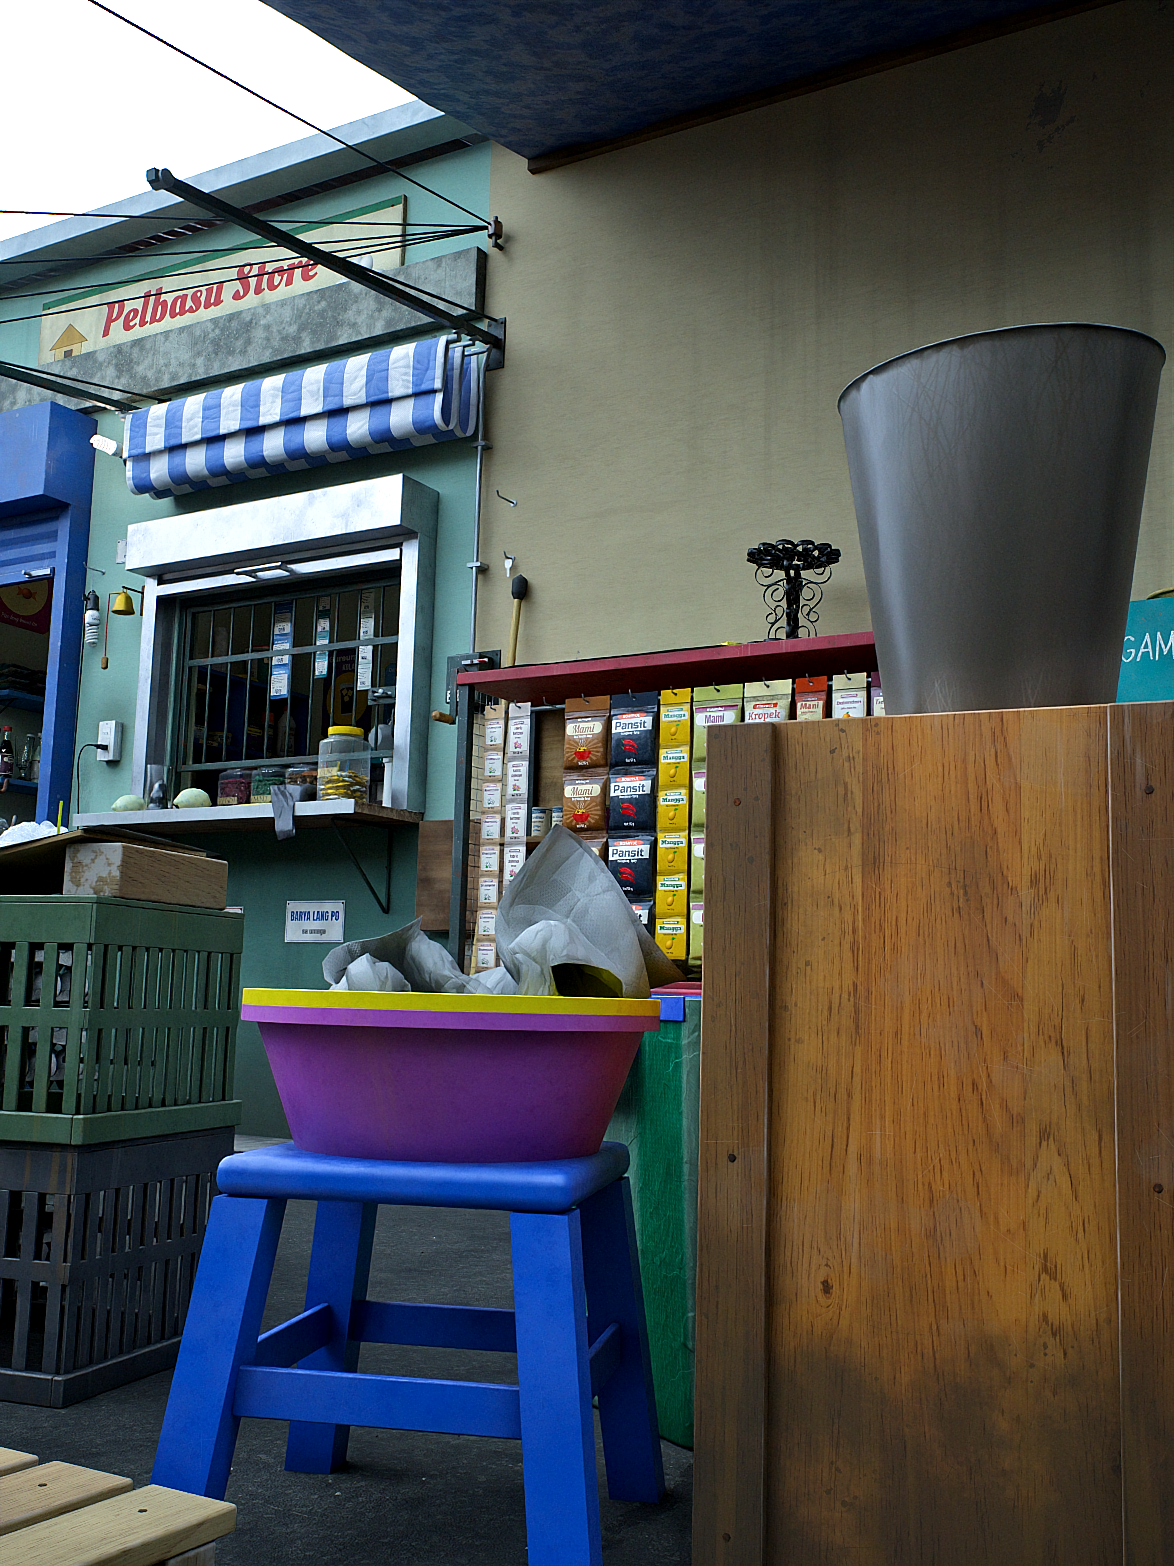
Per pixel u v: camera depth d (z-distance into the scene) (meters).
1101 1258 0.978
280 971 4.500
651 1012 1.213
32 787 6.030
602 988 1.343
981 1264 1.008
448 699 4.224
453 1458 1.403
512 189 4.448
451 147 4.834
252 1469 1.354
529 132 4.180
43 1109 1.594
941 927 1.049
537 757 4.124
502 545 4.295
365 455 4.515
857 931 1.073
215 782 7.004
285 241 3.624
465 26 3.384
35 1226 1.577
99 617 5.060
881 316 3.796
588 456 4.187
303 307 4.744
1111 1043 0.993
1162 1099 0.965
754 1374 1.048
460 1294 2.177
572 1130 1.175
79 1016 1.596
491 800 3.827
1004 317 3.632
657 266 4.155
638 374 4.139
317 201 4.845
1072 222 3.578
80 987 1.601
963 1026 1.034
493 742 3.848
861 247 3.849
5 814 6.166
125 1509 0.996
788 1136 1.073
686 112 4.130
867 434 1.229
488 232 4.401
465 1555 1.160
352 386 4.384
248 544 4.558
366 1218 1.358
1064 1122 0.999
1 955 1.987
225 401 4.642
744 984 1.089
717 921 1.104
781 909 1.098
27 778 6.110
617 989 1.258
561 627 4.157
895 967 1.058
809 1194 1.061
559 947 1.225
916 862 1.062
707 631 3.927
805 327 3.900
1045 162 3.632
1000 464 1.139
